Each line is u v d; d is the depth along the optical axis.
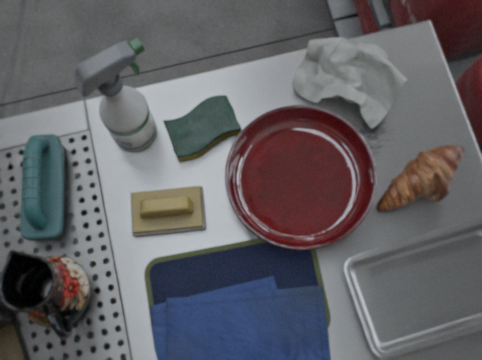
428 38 0.985
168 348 0.848
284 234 0.885
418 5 1.272
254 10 2.030
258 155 0.924
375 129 0.942
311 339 0.849
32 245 0.905
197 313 0.862
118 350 0.858
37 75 1.983
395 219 0.901
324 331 0.852
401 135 0.938
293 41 1.993
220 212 0.911
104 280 0.887
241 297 0.866
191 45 1.999
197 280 0.879
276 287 0.871
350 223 0.874
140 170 0.934
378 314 0.859
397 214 0.903
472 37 1.313
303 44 1.989
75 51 2.005
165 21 2.028
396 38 0.986
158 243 0.900
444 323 0.853
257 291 0.868
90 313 0.874
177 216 0.891
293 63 0.978
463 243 0.884
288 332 0.851
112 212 0.916
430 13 1.248
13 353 0.848
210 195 0.919
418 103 0.953
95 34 2.021
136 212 0.894
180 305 0.865
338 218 0.890
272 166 0.919
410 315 0.857
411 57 0.976
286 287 0.873
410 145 0.933
